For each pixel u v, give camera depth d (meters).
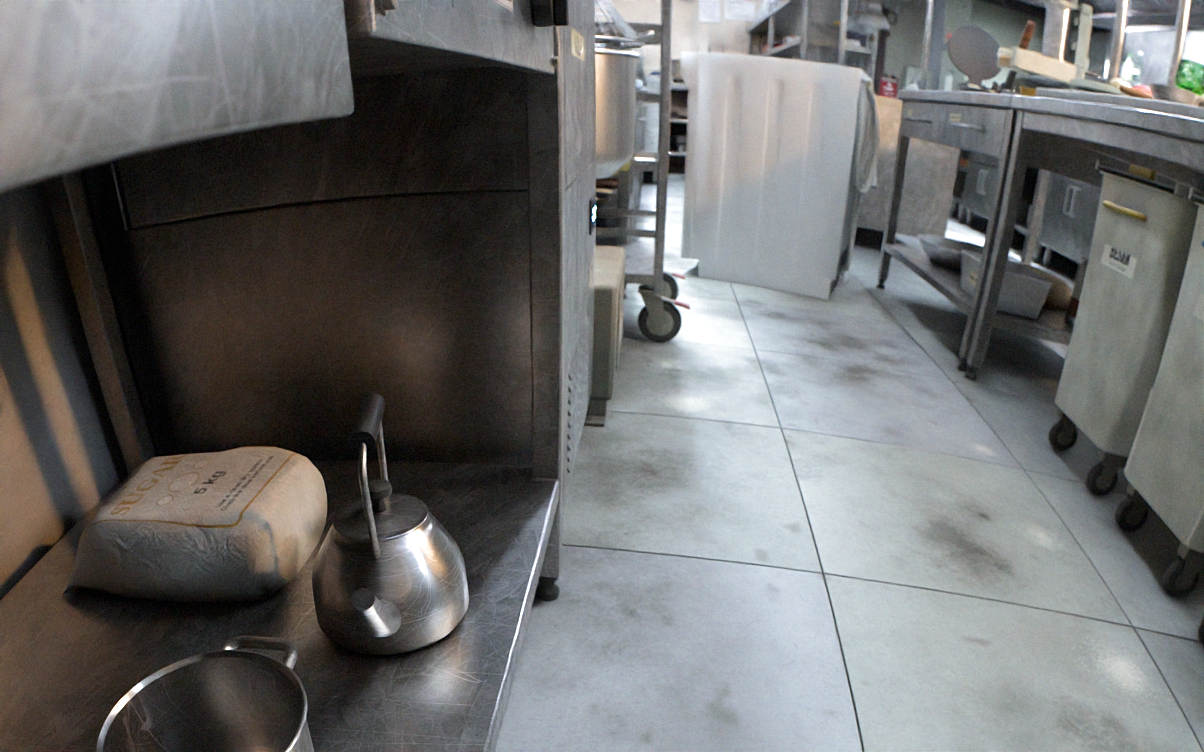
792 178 2.143
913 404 1.659
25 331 0.830
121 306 0.944
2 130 0.082
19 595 0.861
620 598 1.102
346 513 0.691
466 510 0.911
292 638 0.753
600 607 1.088
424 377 0.960
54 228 0.822
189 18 0.112
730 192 2.292
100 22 0.091
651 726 0.918
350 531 0.669
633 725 0.921
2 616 0.832
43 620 0.817
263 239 0.848
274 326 0.939
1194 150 0.705
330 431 1.047
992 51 1.687
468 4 0.297
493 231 0.798
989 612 1.053
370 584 0.670
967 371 1.873
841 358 1.894
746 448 1.453
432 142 0.729
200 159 0.774
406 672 0.706
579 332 1.068
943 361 1.935
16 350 0.824
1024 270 1.781
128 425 1.012
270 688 0.579
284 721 0.600
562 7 0.451
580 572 1.153
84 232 0.809
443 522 0.893
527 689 0.976
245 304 0.920
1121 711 0.889
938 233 3.070
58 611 0.827
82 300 0.871
